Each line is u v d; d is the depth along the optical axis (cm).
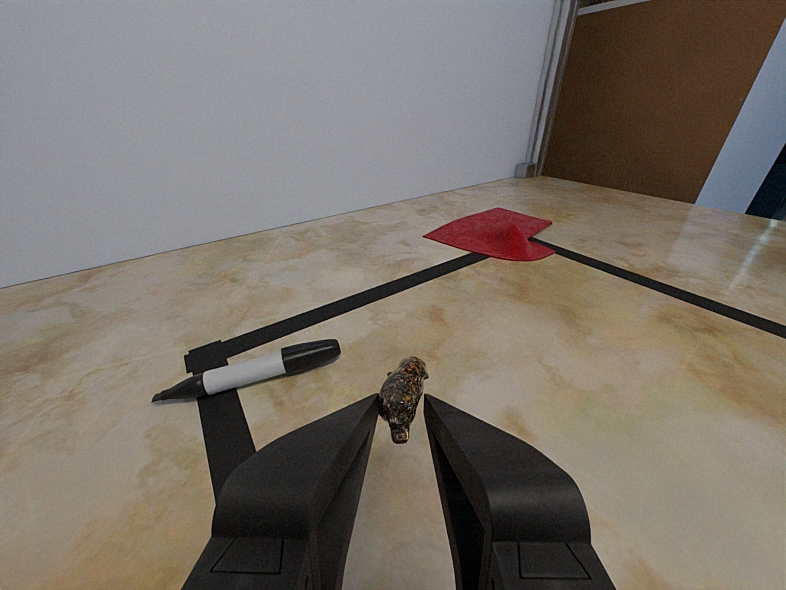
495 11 64.0
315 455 7.5
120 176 42.3
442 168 73.9
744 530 16.9
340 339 30.8
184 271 43.5
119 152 41.2
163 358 28.9
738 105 65.8
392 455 20.8
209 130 45.7
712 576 15.3
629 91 81.5
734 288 37.7
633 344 29.6
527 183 83.6
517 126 82.3
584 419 22.9
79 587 15.3
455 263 44.3
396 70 57.6
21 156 36.5
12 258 39.7
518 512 6.0
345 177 60.9
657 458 20.3
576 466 20.0
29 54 33.8
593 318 33.1
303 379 26.5
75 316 34.7
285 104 49.8
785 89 72.3
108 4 35.4
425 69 60.8
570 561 5.7
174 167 45.2
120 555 16.3
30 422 23.2
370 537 16.9
